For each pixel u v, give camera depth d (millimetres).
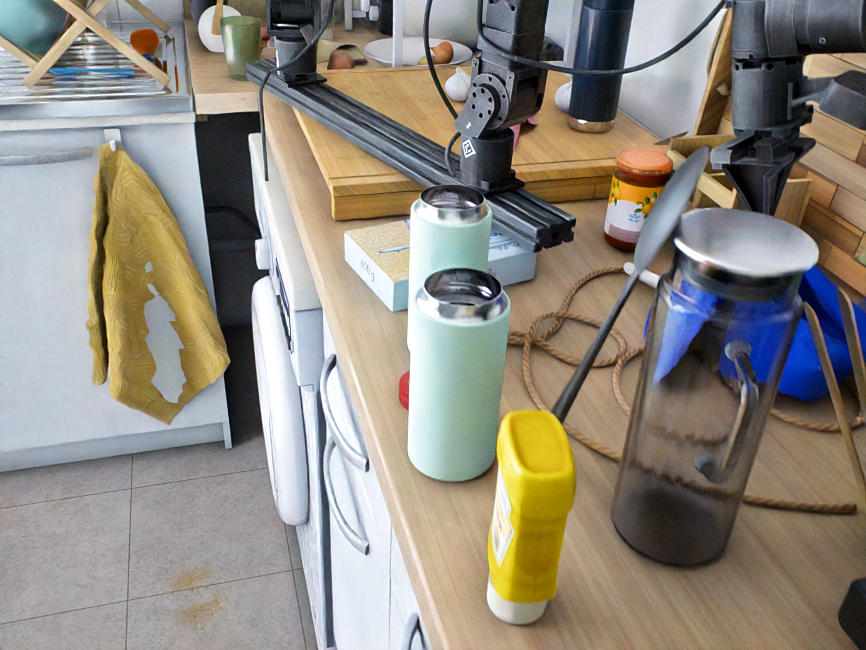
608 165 1162
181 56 1798
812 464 726
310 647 1615
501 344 634
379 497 834
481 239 765
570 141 1236
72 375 1845
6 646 1595
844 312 521
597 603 592
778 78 702
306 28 1284
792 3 664
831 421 778
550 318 913
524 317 913
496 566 553
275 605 1694
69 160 1578
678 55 1338
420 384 651
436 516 657
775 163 715
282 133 1368
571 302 944
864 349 764
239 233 2402
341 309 913
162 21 1946
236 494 1954
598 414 774
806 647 568
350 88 1414
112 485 1965
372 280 943
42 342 1785
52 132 1566
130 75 1695
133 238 1701
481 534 643
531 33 885
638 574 615
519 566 526
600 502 677
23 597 1690
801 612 593
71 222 1665
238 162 2291
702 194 1014
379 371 818
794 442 750
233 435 2131
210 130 2225
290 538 1846
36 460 1998
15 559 1771
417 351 640
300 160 1272
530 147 1209
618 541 642
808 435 760
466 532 644
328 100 1258
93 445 2019
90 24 1538
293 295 1092
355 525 1031
